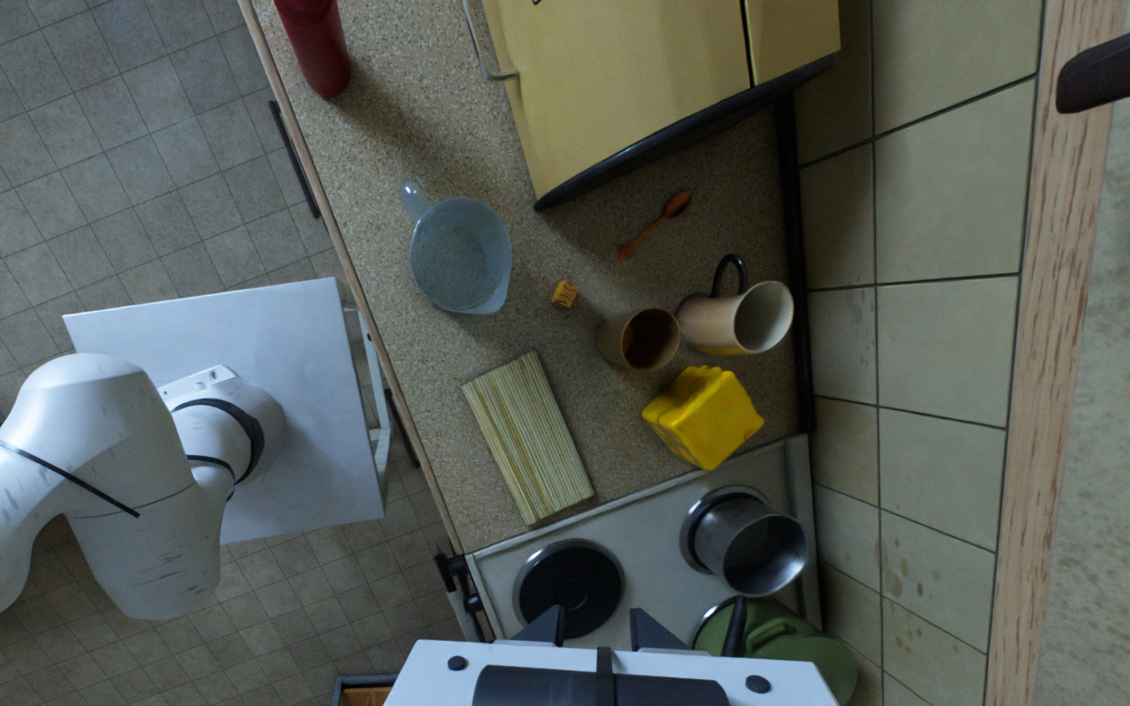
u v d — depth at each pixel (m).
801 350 0.735
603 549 0.834
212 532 0.508
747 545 0.849
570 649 0.166
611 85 0.491
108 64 1.200
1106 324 0.175
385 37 0.569
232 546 1.666
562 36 0.494
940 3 0.444
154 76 1.217
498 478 0.773
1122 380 0.176
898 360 0.603
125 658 1.772
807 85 0.591
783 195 0.668
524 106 0.568
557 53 0.505
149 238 1.334
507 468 0.759
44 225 1.299
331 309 0.741
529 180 0.635
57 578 1.641
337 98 0.584
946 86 0.461
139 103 1.232
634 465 0.790
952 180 0.483
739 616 0.787
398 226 0.637
